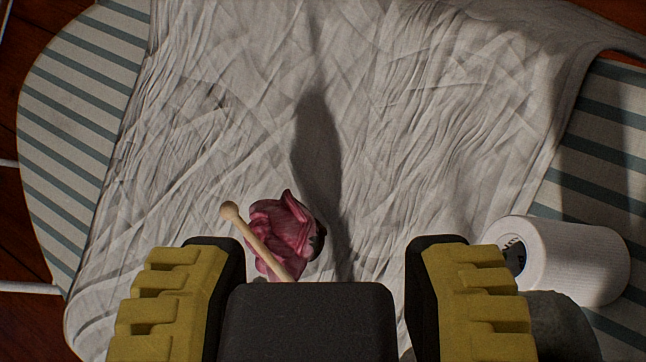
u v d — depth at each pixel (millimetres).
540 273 587
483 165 719
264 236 768
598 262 615
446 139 746
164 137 987
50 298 2838
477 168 722
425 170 757
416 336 244
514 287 234
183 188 957
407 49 780
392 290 765
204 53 958
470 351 212
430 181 752
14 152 3076
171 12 990
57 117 1135
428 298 233
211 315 228
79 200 1084
